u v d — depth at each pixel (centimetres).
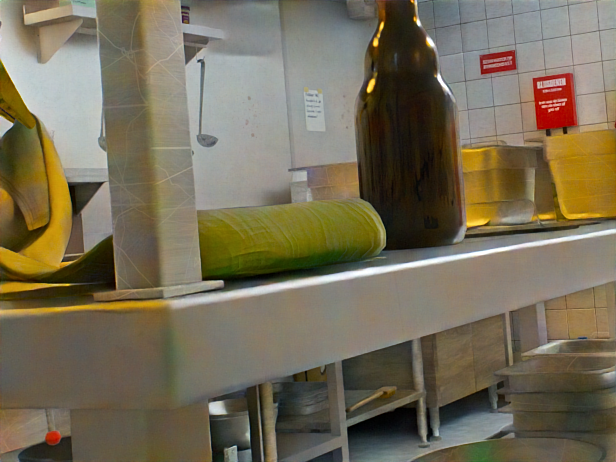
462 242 81.7
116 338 40.5
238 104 456.4
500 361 491.0
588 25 529.7
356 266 55.4
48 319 42.0
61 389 41.7
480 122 556.5
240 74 459.4
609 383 144.7
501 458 141.8
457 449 140.8
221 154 443.6
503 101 550.5
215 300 41.8
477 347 471.9
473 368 466.7
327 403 410.2
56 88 369.8
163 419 42.9
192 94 431.1
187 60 415.0
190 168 43.8
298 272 54.2
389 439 453.6
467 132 559.9
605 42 525.9
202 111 435.6
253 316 43.7
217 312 41.8
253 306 43.8
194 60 434.1
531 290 68.6
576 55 532.6
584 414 144.1
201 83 403.3
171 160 42.9
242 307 43.2
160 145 42.4
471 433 451.3
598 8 527.3
